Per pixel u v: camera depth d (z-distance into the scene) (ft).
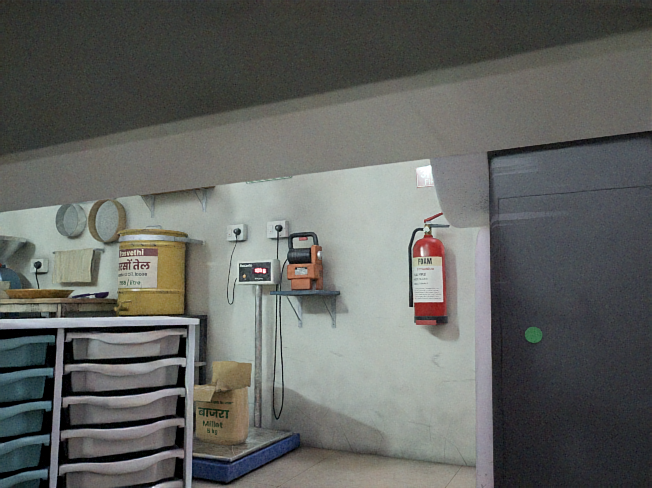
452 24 0.229
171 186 0.424
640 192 1.119
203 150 0.327
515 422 1.077
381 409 8.320
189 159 0.347
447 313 8.024
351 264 8.799
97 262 11.407
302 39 0.261
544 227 1.176
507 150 1.266
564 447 1.028
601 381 1.038
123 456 6.136
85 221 11.635
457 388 7.847
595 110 0.265
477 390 1.152
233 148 0.323
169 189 0.435
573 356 1.072
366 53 0.245
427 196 8.349
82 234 11.700
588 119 0.278
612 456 0.992
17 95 0.351
